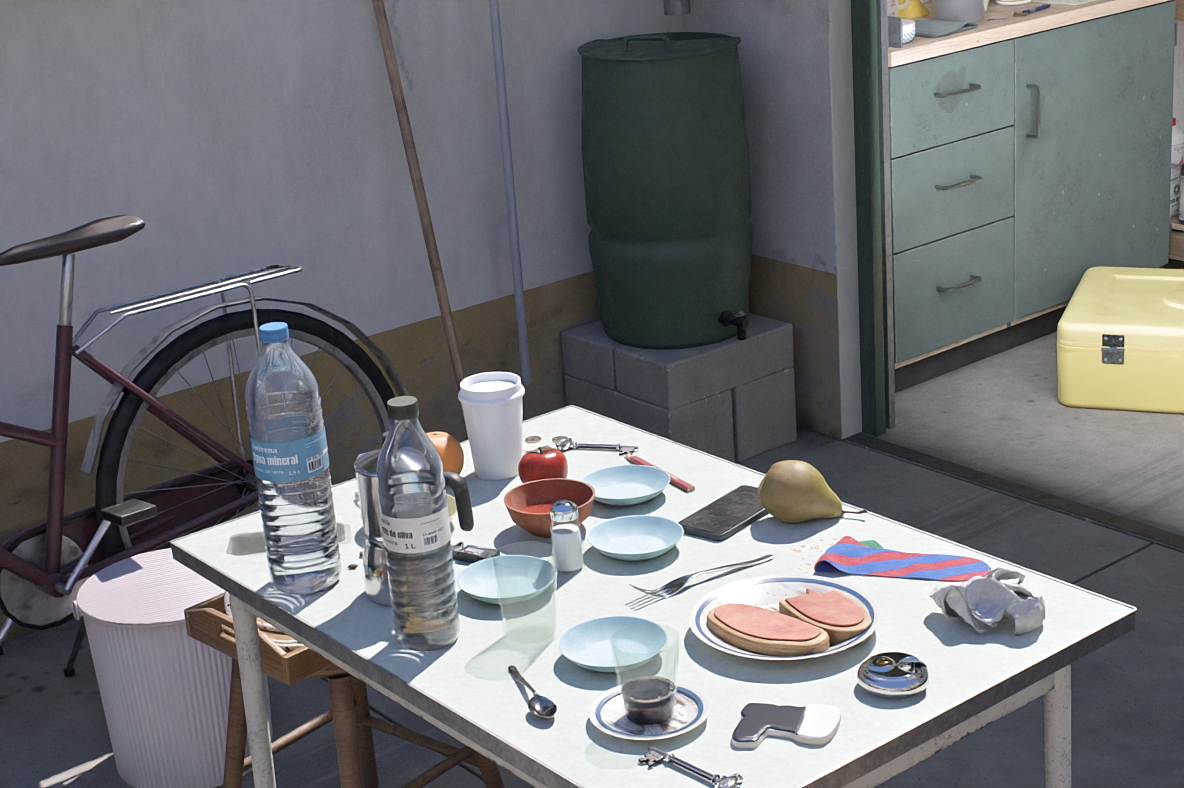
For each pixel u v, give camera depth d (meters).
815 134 4.484
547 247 4.626
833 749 1.876
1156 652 3.564
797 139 4.535
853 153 4.497
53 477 3.496
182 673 3.255
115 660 3.262
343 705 2.809
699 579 2.261
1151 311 4.777
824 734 1.884
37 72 3.737
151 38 3.870
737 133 4.387
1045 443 4.575
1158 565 3.909
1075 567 3.928
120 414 3.560
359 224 4.277
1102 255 5.294
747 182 4.464
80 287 3.891
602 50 4.381
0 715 3.655
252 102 4.044
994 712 2.076
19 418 3.870
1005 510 4.223
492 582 2.285
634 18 4.641
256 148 4.074
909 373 4.996
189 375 4.091
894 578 2.226
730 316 4.420
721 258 4.425
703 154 4.326
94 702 3.677
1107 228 5.281
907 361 4.904
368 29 4.183
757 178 4.680
